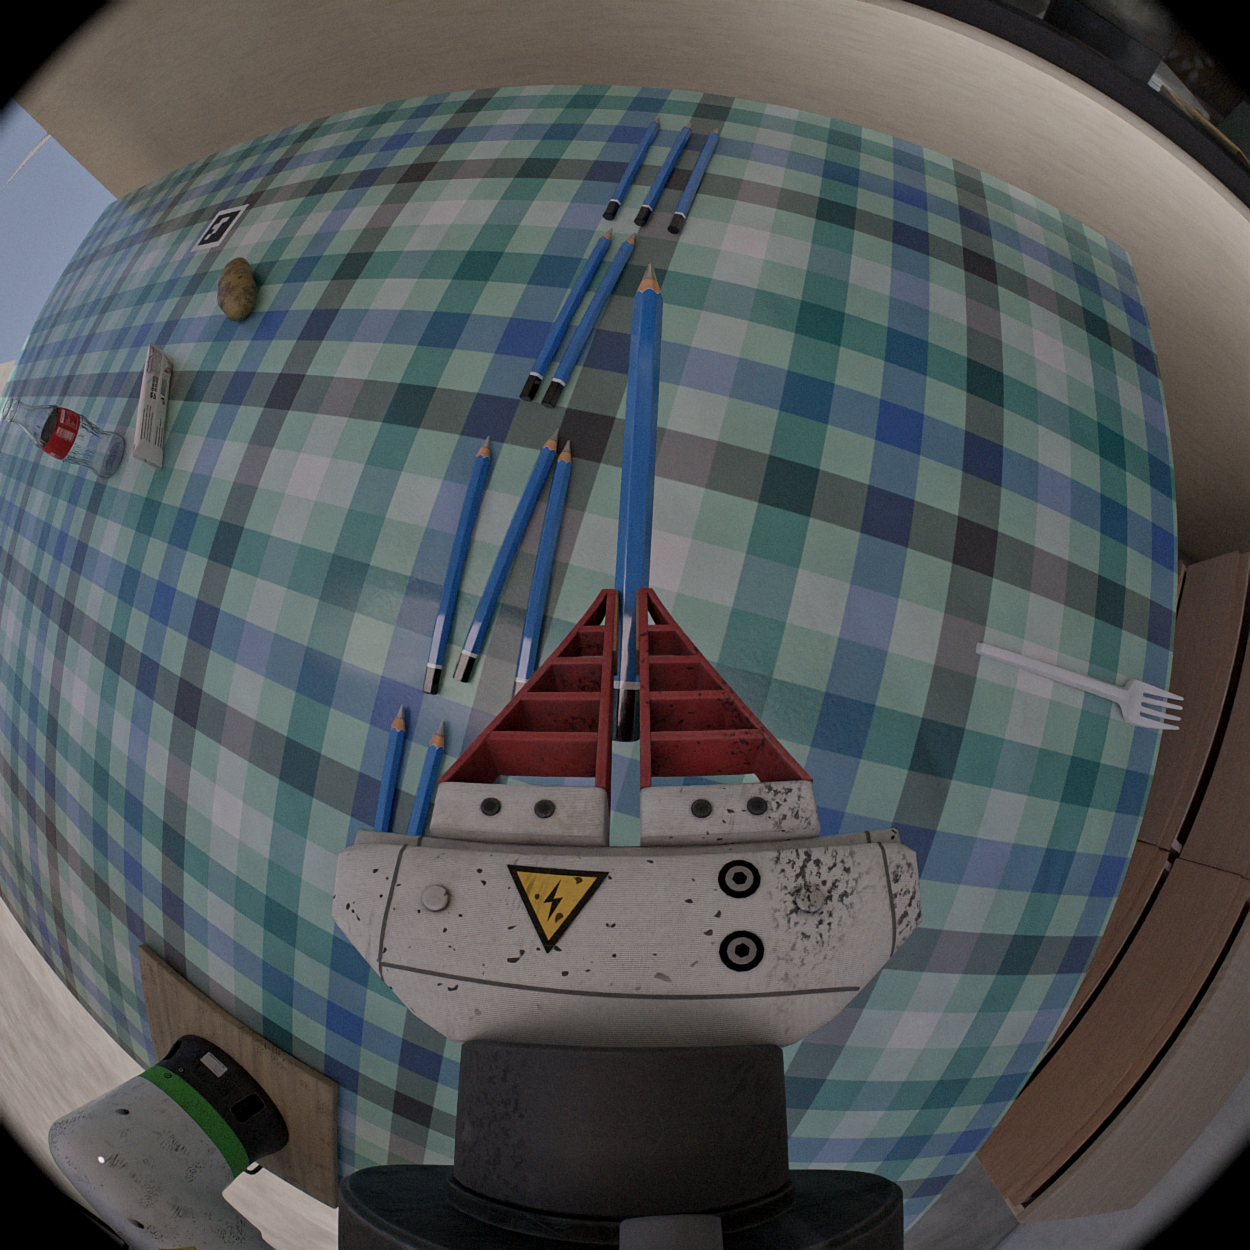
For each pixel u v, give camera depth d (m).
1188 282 0.401
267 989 0.333
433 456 0.375
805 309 0.370
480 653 0.355
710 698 0.143
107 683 0.380
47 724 0.385
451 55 0.461
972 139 0.420
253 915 0.343
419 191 0.419
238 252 0.437
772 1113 0.064
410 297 0.398
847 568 0.345
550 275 0.389
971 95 0.353
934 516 0.345
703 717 0.148
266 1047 0.315
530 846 0.116
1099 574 0.329
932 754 0.326
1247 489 0.681
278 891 0.344
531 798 0.120
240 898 0.345
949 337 0.360
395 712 0.354
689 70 0.465
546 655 0.352
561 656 0.158
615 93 0.424
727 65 0.443
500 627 0.356
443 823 0.115
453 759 0.348
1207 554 1.009
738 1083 0.064
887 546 0.345
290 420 0.392
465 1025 0.080
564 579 0.357
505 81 0.517
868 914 0.094
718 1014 0.081
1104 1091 0.373
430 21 0.390
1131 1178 0.261
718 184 0.393
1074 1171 0.305
